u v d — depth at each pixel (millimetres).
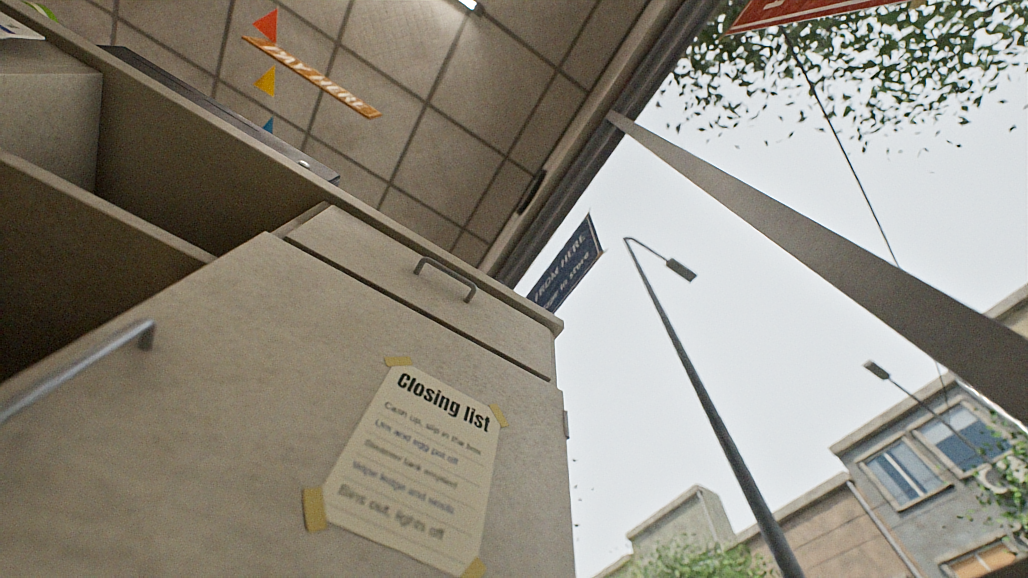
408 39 2443
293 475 326
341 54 2500
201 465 296
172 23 2461
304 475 330
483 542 374
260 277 461
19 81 518
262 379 371
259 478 311
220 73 2585
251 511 292
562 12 2338
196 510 275
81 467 259
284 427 350
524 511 425
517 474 457
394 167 2827
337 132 2730
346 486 342
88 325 521
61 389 283
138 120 645
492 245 3081
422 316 575
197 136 653
